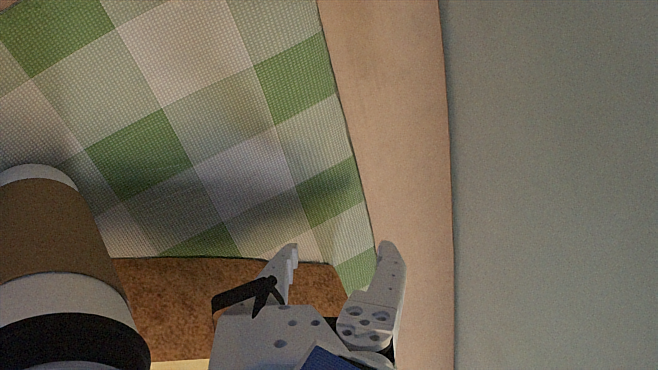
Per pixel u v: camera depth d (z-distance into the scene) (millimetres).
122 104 228
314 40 233
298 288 333
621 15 135
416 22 244
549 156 226
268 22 217
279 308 224
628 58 145
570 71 180
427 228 371
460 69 262
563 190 229
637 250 195
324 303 336
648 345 214
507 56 216
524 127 234
